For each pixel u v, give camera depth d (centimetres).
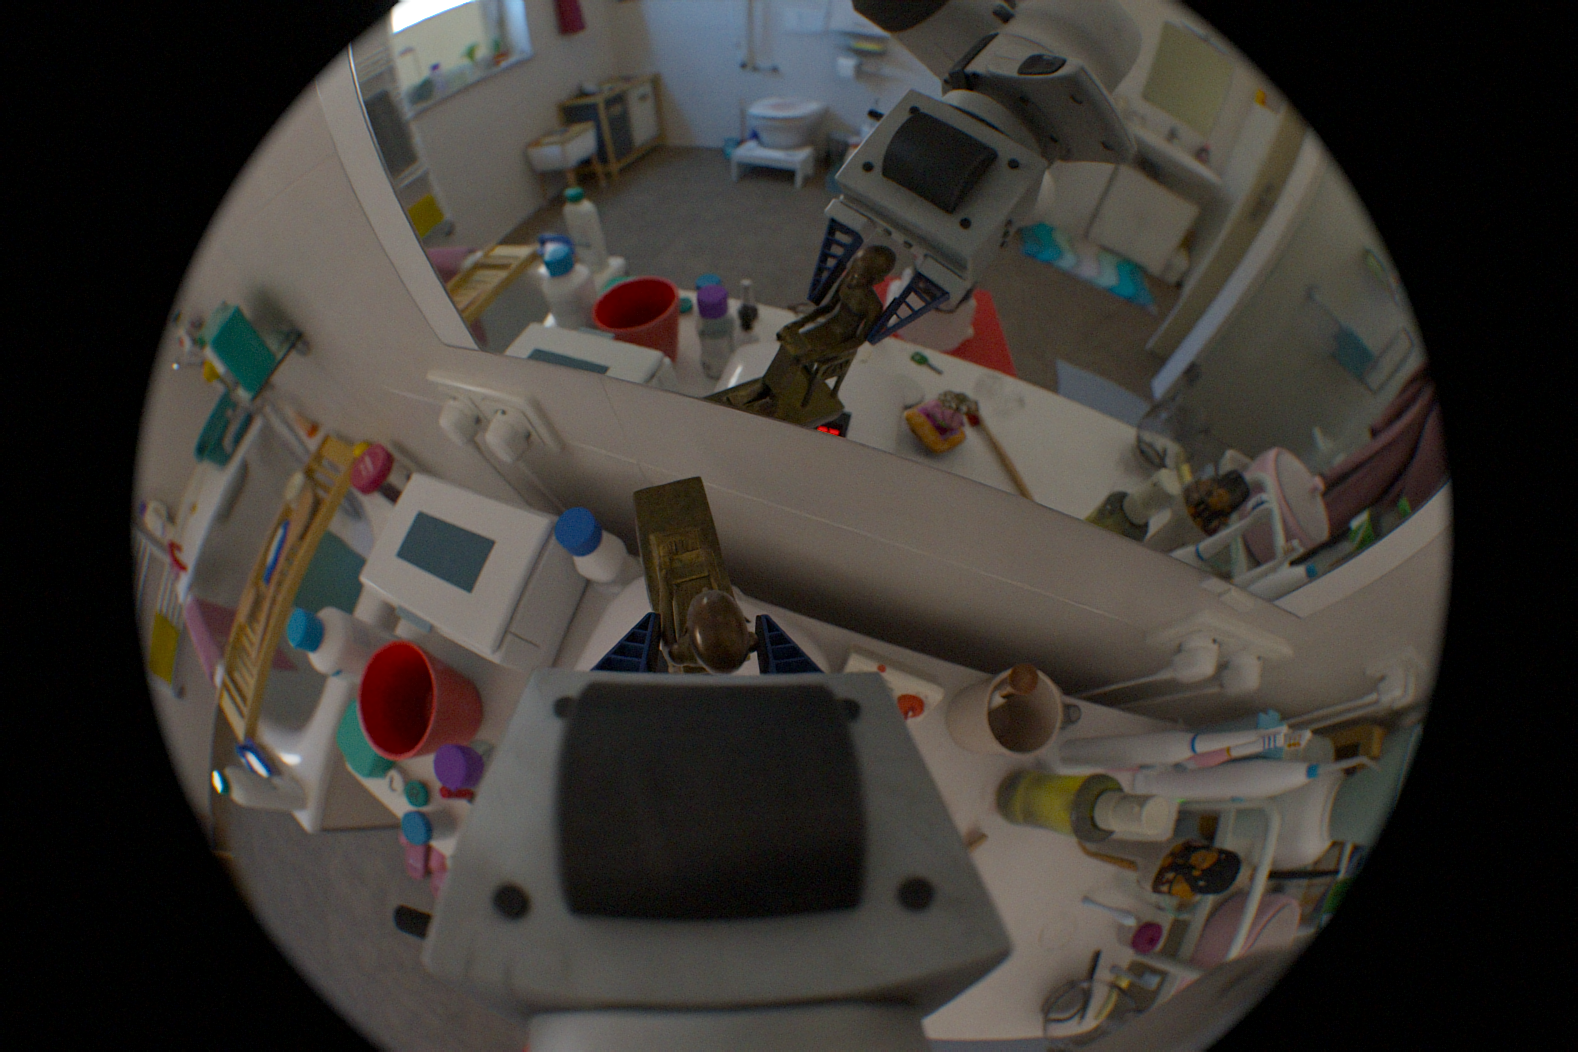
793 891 5.6
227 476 68.6
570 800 5.5
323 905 67.0
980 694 33.7
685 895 5.3
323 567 103.1
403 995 59.5
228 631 62.2
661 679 10.9
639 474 39.6
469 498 36.4
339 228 18.6
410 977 64.6
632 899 5.2
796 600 56.7
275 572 56.6
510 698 39.7
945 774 38.3
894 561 37.9
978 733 32.9
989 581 35.3
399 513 35.6
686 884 5.4
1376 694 19.0
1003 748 30.6
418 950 70.9
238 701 45.1
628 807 5.6
